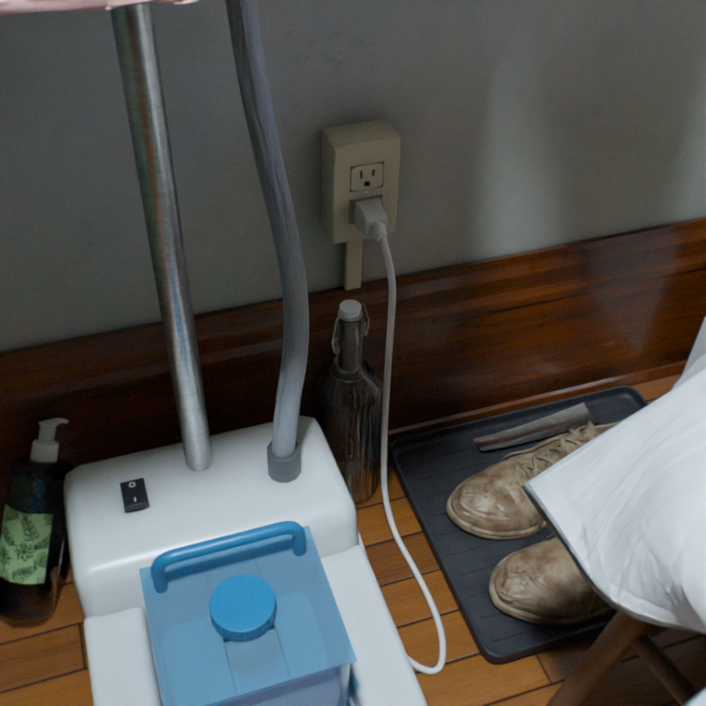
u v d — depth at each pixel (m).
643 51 0.930
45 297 0.899
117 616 0.824
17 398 0.948
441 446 1.188
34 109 0.766
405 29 0.826
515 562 1.005
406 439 1.177
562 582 0.984
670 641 0.988
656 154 1.035
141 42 0.587
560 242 1.082
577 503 0.634
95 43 0.745
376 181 0.881
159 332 0.967
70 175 0.818
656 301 1.188
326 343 1.037
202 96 0.807
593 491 0.629
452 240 1.023
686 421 0.599
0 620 0.994
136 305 0.942
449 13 0.830
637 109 0.980
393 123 0.891
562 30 0.881
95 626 0.816
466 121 0.918
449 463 1.167
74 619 0.996
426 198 0.970
